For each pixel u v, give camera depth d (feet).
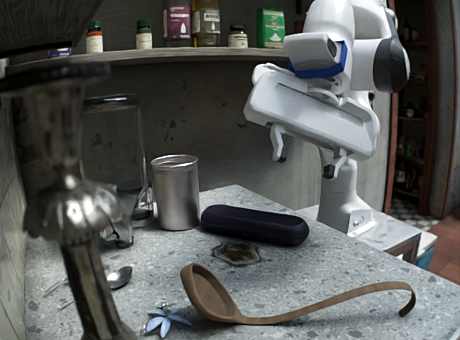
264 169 4.436
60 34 1.603
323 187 3.193
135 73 3.241
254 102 1.390
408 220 8.837
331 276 1.653
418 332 1.142
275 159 1.426
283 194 4.726
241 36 3.284
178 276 1.724
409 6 9.193
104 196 0.603
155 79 3.374
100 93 3.097
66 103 0.525
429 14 7.250
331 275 1.662
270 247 2.005
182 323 1.353
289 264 1.803
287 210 2.553
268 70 1.444
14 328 1.016
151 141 3.523
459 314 1.179
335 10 1.521
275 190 4.626
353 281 1.586
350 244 1.968
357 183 5.644
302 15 4.185
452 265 6.273
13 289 1.236
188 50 2.773
